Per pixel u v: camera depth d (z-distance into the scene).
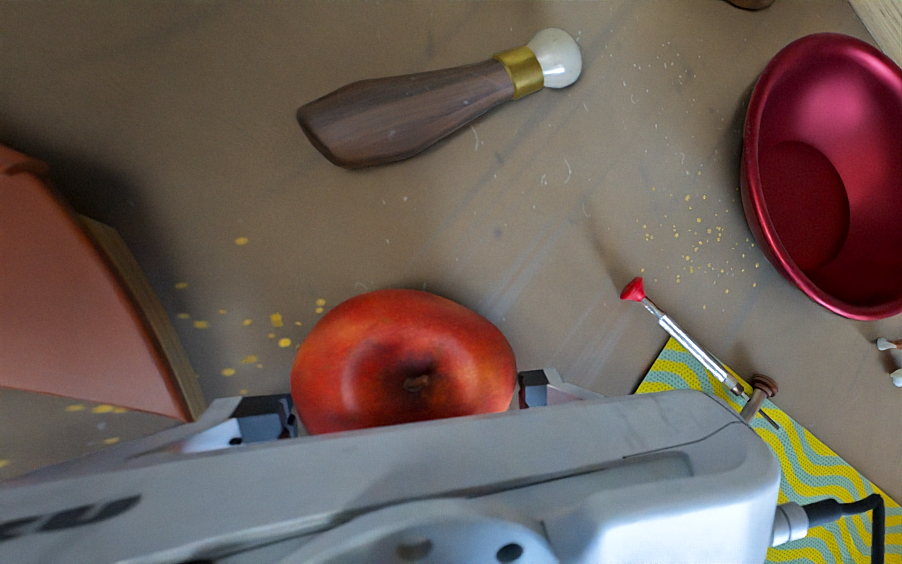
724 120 0.321
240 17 0.216
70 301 0.180
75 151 0.198
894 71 0.320
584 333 0.272
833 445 0.356
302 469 0.135
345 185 0.224
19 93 0.197
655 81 0.299
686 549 0.131
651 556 0.127
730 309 0.318
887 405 0.383
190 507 0.123
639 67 0.294
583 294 0.273
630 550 0.123
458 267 0.244
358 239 0.225
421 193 0.237
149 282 0.199
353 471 0.136
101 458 0.149
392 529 0.103
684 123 0.307
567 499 0.139
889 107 0.338
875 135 0.353
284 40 0.220
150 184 0.202
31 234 0.179
